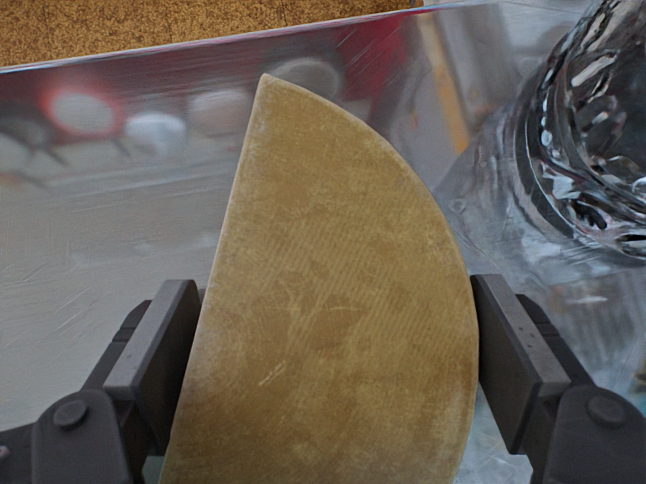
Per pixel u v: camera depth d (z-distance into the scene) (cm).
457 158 13.1
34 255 12.3
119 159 12.7
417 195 10.0
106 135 12.8
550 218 13.1
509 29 13.6
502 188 13.1
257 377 9.4
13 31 105.7
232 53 13.2
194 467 9.2
